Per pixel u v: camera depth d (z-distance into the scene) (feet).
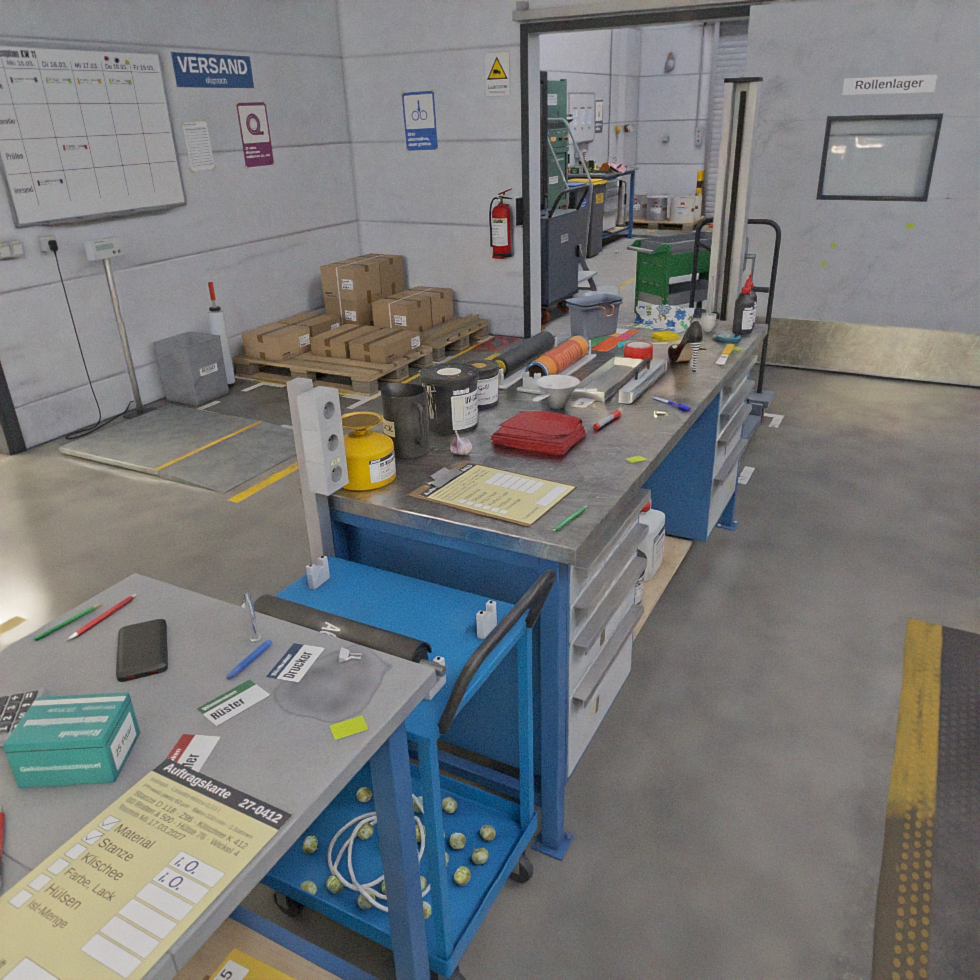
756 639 9.205
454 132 20.391
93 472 14.161
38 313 14.983
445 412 7.139
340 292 20.684
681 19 17.001
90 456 14.557
